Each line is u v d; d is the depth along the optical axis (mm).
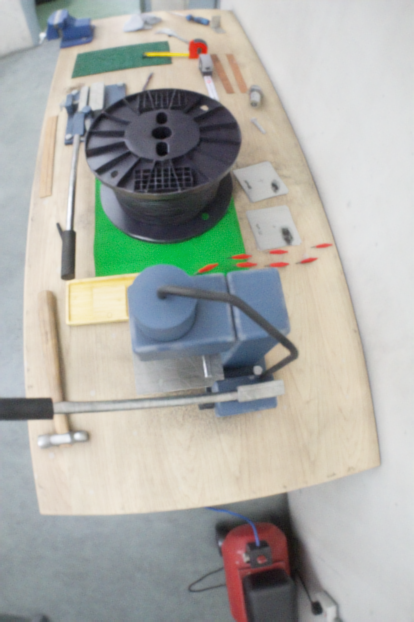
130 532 1338
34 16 2112
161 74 941
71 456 626
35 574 1241
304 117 790
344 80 556
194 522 1360
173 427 649
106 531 1335
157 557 1304
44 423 643
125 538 1328
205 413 657
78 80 938
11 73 2231
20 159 1911
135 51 982
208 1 2047
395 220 523
